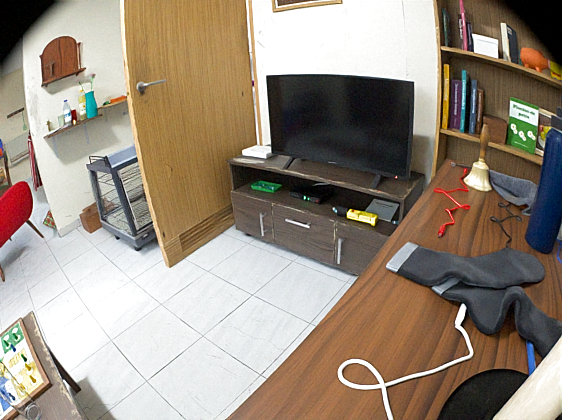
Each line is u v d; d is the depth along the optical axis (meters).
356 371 0.273
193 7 1.196
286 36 1.473
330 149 1.353
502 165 1.111
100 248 1.963
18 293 1.543
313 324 1.313
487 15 0.751
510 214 0.513
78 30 1.552
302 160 1.589
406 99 1.013
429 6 0.917
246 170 1.820
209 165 1.737
